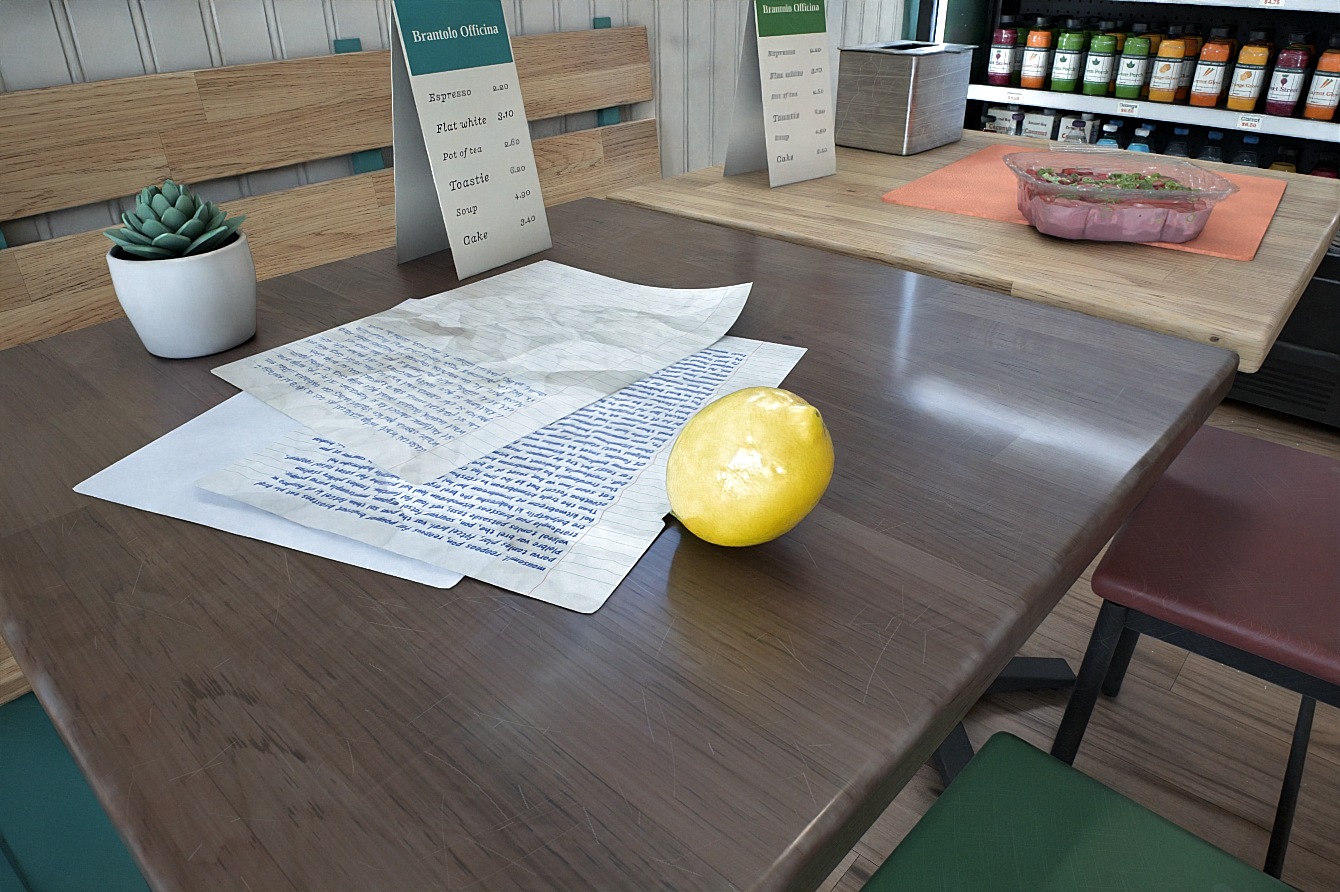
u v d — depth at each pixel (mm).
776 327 589
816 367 533
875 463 433
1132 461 433
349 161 1266
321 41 1177
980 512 395
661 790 265
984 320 599
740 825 254
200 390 512
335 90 1192
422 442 450
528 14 1411
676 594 346
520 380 514
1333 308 1889
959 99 1127
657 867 242
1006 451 443
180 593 348
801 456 330
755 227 812
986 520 389
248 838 250
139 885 904
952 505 400
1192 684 1319
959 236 775
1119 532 888
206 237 530
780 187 937
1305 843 1073
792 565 362
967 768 631
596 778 269
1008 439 453
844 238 770
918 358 544
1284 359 1972
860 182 957
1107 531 407
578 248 749
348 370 532
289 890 236
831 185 945
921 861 563
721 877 239
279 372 530
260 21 1110
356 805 260
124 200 1058
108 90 992
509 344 562
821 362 539
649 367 530
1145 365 533
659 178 1694
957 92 1117
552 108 1471
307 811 258
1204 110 2152
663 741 282
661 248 747
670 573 358
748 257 724
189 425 472
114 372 536
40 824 803
